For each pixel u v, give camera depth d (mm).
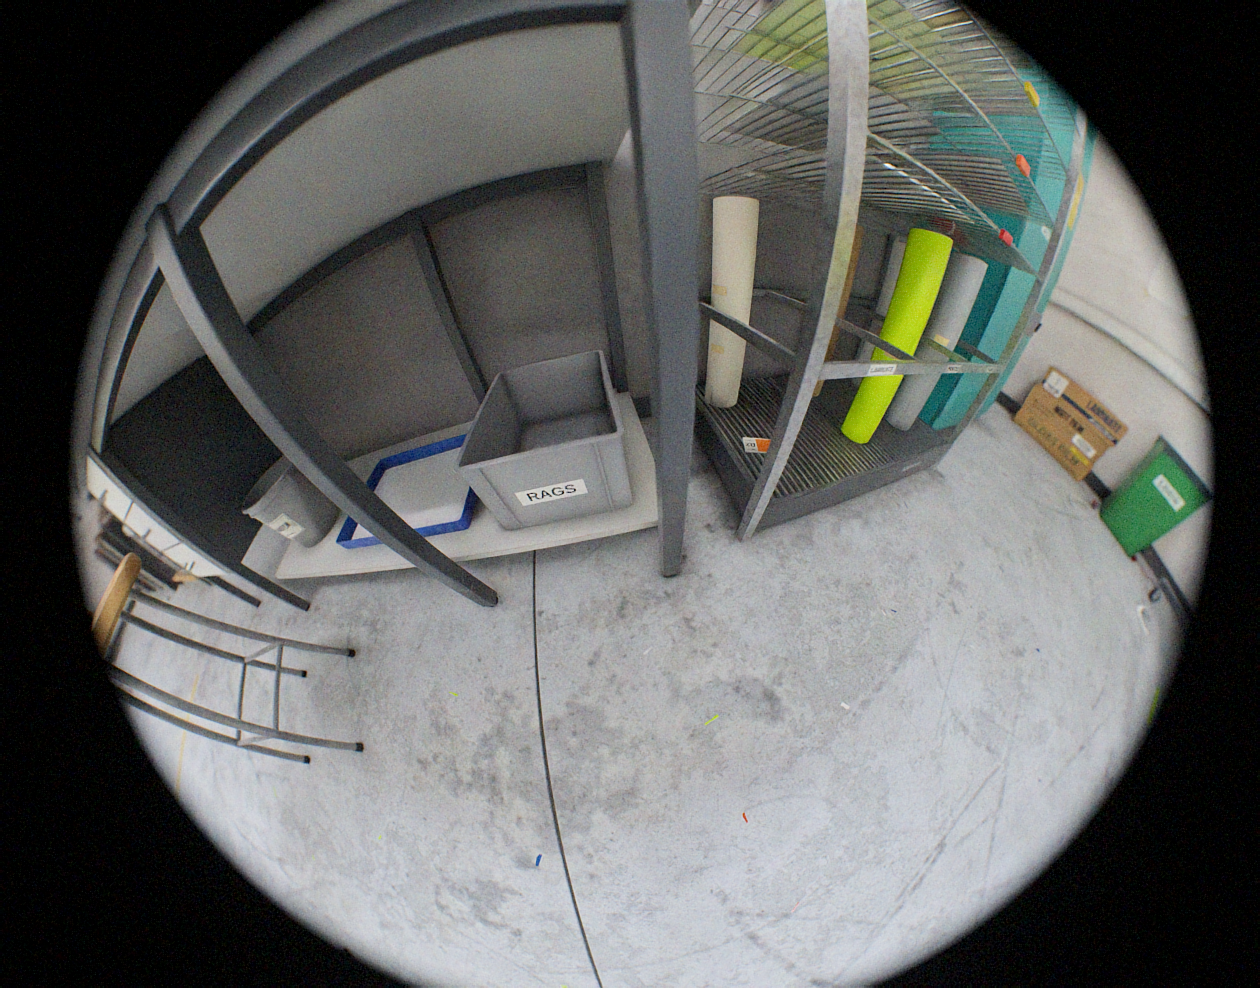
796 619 509
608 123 232
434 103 90
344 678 385
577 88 135
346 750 252
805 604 530
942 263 288
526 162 329
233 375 92
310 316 438
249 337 99
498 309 668
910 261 337
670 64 60
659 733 381
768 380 981
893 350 399
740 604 555
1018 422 906
